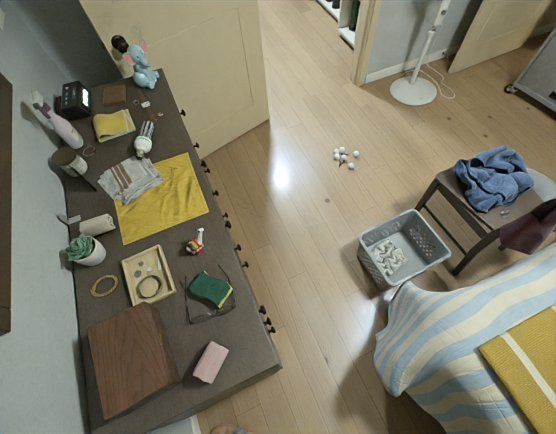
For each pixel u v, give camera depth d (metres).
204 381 0.715
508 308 1.007
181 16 1.416
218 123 2.028
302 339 1.564
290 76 2.611
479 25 2.233
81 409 0.728
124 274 0.900
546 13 2.641
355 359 1.514
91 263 0.886
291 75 2.617
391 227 1.723
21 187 0.844
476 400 0.918
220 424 1.381
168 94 1.294
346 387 1.455
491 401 0.894
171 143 1.155
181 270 0.903
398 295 1.444
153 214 0.999
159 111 1.243
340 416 1.398
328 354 1.527
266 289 1.696
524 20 2.440
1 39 1.067
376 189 2.015
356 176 2.071
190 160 1.112
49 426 0.622
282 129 2.302
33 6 1.286
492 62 2.655
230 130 2.153
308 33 2.926
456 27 2.475
